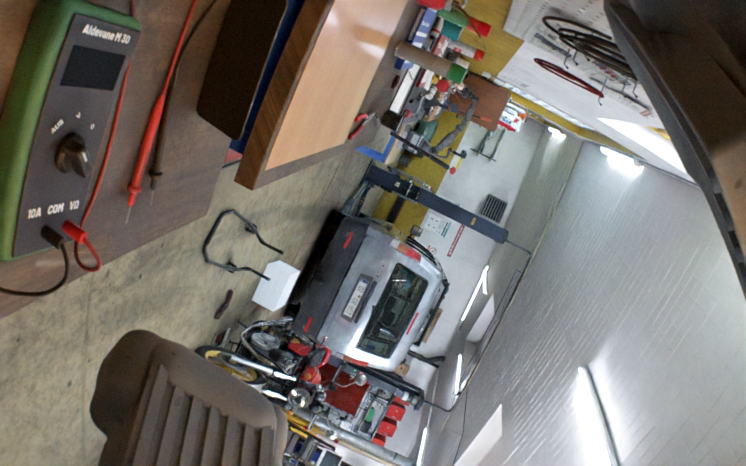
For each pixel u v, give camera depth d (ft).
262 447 0.363
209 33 1.435
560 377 15.331
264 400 0.402
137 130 1.325
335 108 3.371
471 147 42.171
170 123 1.492
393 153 14.188
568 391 14.140
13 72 0.742
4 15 0.638
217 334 13.204
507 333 24.600
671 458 7.523
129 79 1.166
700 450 6.791
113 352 0.340
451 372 33.121
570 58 5.219
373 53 3.595
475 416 22.354
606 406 11.331
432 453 26.097
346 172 21.301
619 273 14.649
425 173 41.760
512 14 4.493
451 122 42.527
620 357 11.973
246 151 2.544
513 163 41.979
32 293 0.924
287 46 2.356
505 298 28.773
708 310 8.812
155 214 1.673
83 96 0.857
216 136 1.873
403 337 20.401
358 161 22.867
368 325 20.211
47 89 0.744
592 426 11.465
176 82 1.405
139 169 1.384
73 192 0.966
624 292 13.655
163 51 1.251
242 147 2.647
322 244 24.155
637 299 12.585
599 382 12.442
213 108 1.551
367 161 25.411
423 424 32.302
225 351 12.809
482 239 40.892
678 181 12.853
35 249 0.895
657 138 10.613
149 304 8.309
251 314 16.523
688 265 10.504
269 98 2.445
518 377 19.490
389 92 5.072
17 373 4.801
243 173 2.579
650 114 5.605
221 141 1.940
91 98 0.886
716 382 7.389
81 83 0.829
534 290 23.613
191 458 0.303
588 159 24.213
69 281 1.277
